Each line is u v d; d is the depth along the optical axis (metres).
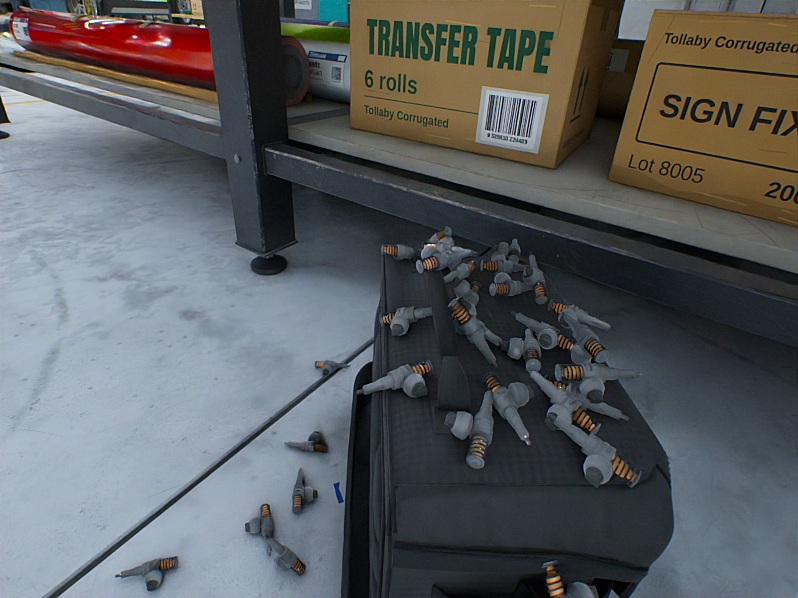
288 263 0.885
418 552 0.217
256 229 0.782
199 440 0.516
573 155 0.700
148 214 1.051
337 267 0.882
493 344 0.313
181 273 0.831
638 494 0.229
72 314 0.706
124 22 1.117
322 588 0.391
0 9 5.263
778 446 0.555
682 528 0.456
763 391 0.640
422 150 0.676
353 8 0.689
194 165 1.386
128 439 0.512
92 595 0.377
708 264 0.443
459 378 0.250
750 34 0.456
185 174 1.309
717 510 0.476
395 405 0.264
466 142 0.677
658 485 0.236
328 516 0.447
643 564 0.232
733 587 0.410
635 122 0.550
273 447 0.513
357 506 0.457
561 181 0.580
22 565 0.393
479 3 0.594
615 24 0.720
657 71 0.518
